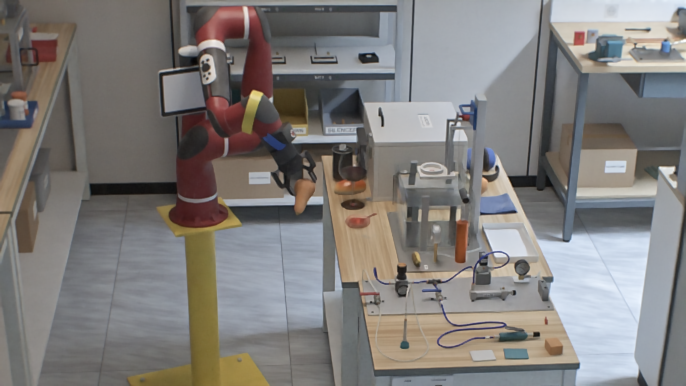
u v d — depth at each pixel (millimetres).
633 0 6354
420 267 4277
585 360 5295
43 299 5284
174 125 6443
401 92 6493
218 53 4101
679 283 1185
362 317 4174
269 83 4334
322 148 6366
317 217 6414
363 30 6319
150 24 6188
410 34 6355
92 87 6304
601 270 6002
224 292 5711
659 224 4800
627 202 6219
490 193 4832
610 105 6654
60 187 6254
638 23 6388
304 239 6195
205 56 4092
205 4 5736
